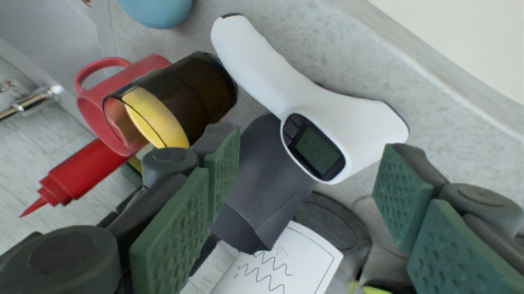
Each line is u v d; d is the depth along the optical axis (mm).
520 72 280
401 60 187
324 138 173
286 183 232
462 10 317
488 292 53
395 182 96
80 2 698
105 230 53
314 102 188
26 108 640
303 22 209
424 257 73
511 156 185
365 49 196
